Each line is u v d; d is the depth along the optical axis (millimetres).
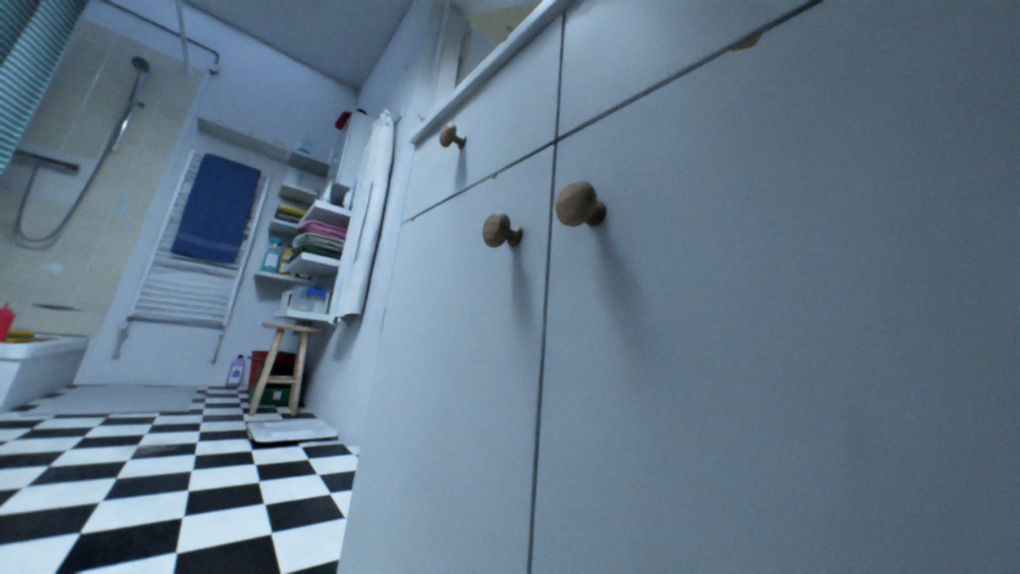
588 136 287
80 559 608
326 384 1788
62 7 1589
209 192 2401
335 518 829
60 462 973
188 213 2298
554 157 317
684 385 184
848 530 129
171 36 2484
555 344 260
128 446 1140
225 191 2459
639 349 208
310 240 1885
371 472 450
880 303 136
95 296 2066
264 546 696
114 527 707
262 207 2631
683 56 234
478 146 437
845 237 149
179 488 896
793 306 157
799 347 152
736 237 182
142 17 2386
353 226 1700
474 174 428
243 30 2779
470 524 285
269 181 2680
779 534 142
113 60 2266
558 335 260
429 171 549
